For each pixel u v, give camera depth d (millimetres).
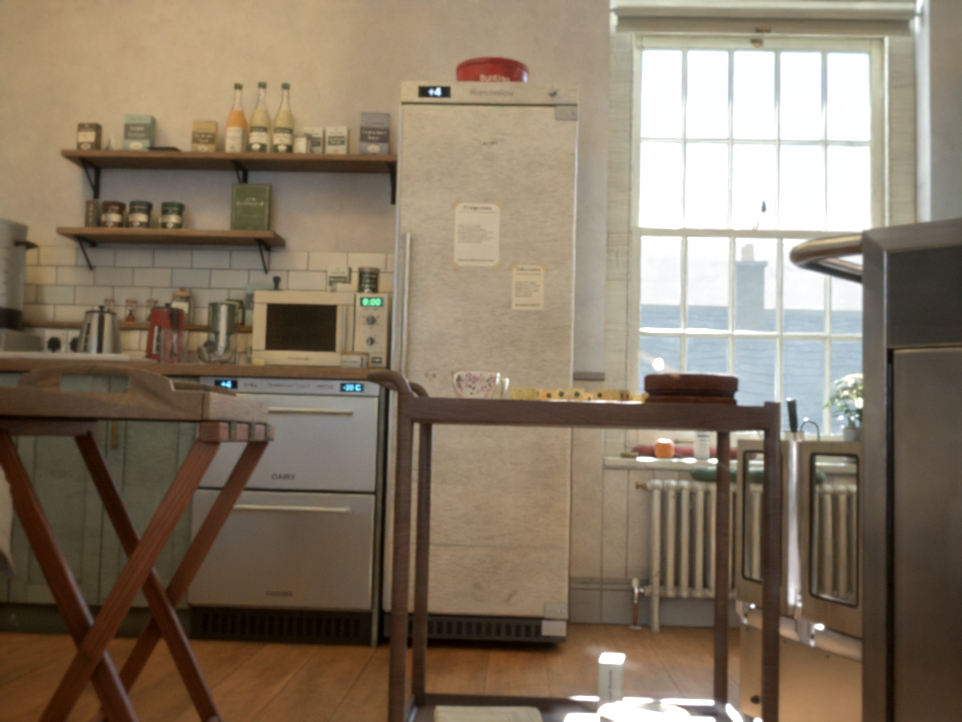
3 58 4189
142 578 1526
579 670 3085
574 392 1905
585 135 4080
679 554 3843
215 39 4163
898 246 1306
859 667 2148
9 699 2578
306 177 4108
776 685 1722
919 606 1256
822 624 2227
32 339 3903
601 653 3340
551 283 3396
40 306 4099
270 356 3585
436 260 3416
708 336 4180
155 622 1941
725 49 4312
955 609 1225
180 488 1537
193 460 1540
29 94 4174
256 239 3926
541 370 3377
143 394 1521
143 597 3365
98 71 4171
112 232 3923
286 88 4058
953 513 1235
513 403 1771
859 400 4061
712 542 3765
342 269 3813
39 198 4141
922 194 4089
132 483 3402
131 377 1522
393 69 4127
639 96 4302
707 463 3895
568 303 3389
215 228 4106
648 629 3790
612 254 4182
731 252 4199
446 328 3398
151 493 3397
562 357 3377
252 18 4164
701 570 3760
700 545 3764
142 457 3407
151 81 4160
